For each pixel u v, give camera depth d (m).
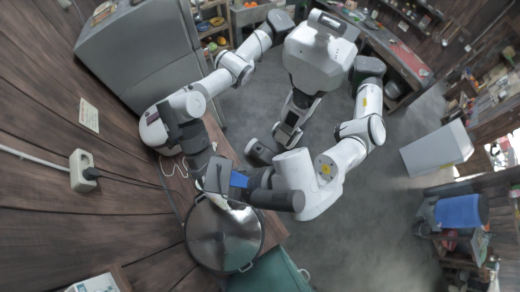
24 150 0.131
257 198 0.255
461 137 0.973
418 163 1.504
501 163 1.499
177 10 0.538
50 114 0.230
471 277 0.799
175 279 0.438
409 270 1.243
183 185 0.887
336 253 1.381
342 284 1.254
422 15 1.088
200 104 0.356
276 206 0.224
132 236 0.390
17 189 0.096
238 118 1.872
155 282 0.346
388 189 1.625
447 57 1.106
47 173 0.184
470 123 1.445
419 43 1.363
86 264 0.182
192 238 0.563
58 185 0.207
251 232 0.584
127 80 0.654
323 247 1.407
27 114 0.148
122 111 0.748
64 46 0.311
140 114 0.895
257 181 0.294
